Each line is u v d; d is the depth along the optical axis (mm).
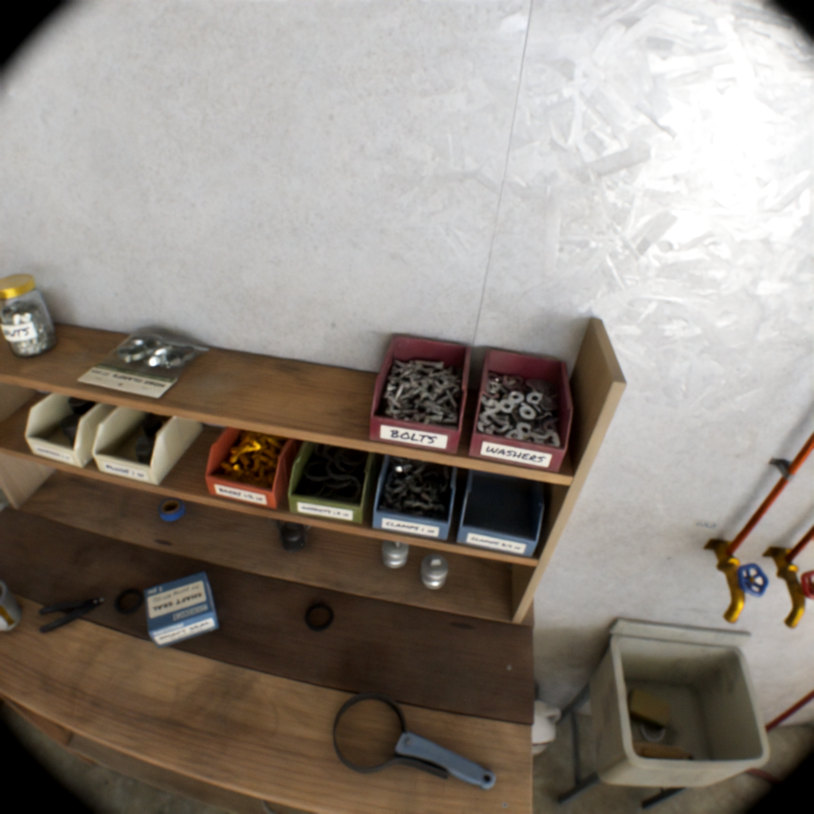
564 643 1219
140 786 1172
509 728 707
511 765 661
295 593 871
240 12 514
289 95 566
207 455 864
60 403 863
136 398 678
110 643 745
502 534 728
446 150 580
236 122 594
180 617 746
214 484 769
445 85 537
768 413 723
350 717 702
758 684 1247
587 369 646
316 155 607
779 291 609
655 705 1143
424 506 765
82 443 793
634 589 1039
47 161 655
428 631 835
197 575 814
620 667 1056
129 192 671
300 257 696
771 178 530
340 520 772
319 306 739
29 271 783
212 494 790
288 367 781
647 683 1228
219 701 698
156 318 801
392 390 692
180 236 703
